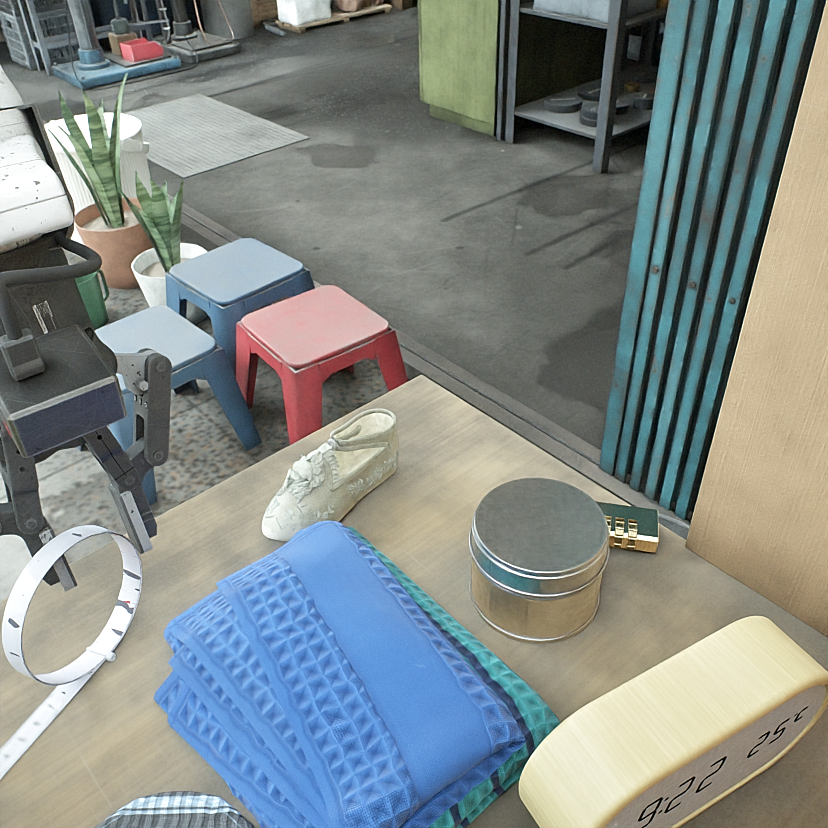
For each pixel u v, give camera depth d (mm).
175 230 1968
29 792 389
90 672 440
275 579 436
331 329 1589
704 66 1114
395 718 368
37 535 407
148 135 3244
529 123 3221
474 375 1883
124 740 409
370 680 384
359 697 377
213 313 1721
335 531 477
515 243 2406
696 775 337
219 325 1721
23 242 357
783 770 386
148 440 423
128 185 2321
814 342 375
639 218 1270
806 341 378
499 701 376
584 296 2151
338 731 366
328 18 4613
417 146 3065
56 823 377
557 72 3180
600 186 2719
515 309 2109
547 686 426
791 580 446
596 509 447
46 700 428
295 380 1503
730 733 327
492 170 2857
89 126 1982
